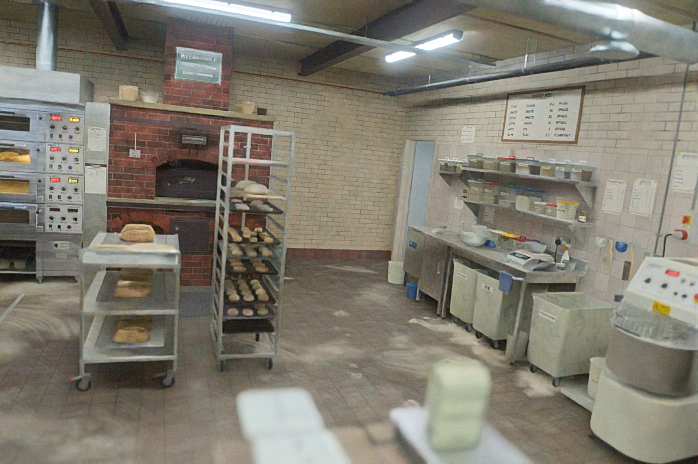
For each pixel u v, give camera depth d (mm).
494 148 5816
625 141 4114
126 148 5259
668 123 3741
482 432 1273
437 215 6981
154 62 6621
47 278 5446
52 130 4950
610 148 4259
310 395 3493
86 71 6354
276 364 3936
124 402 3124
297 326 4827
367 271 7385
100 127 5131
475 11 3997
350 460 1247
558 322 3896
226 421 3048
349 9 4332
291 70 7280
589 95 4494
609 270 4226
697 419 2852
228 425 3007
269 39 5901
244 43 6302
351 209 8022
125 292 3312
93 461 2516
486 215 5915
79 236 5263
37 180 4996
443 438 1166
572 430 3331
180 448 2723
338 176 7841
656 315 2953
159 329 3750
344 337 4665
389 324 5153
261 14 4458
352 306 5634
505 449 1203
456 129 6599
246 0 4345
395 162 8137
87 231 5273
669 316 2856
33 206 4987
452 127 6693
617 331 2983
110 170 5243
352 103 7698
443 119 6919
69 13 5362
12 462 2415
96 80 6415
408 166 8032
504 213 5603
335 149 7742
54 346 3792
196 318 4750
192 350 4024
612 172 4232
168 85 5306
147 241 3642
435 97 7146
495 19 4153
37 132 4915
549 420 3446
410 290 6188
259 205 3768
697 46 2837
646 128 3925
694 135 3539
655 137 3846
